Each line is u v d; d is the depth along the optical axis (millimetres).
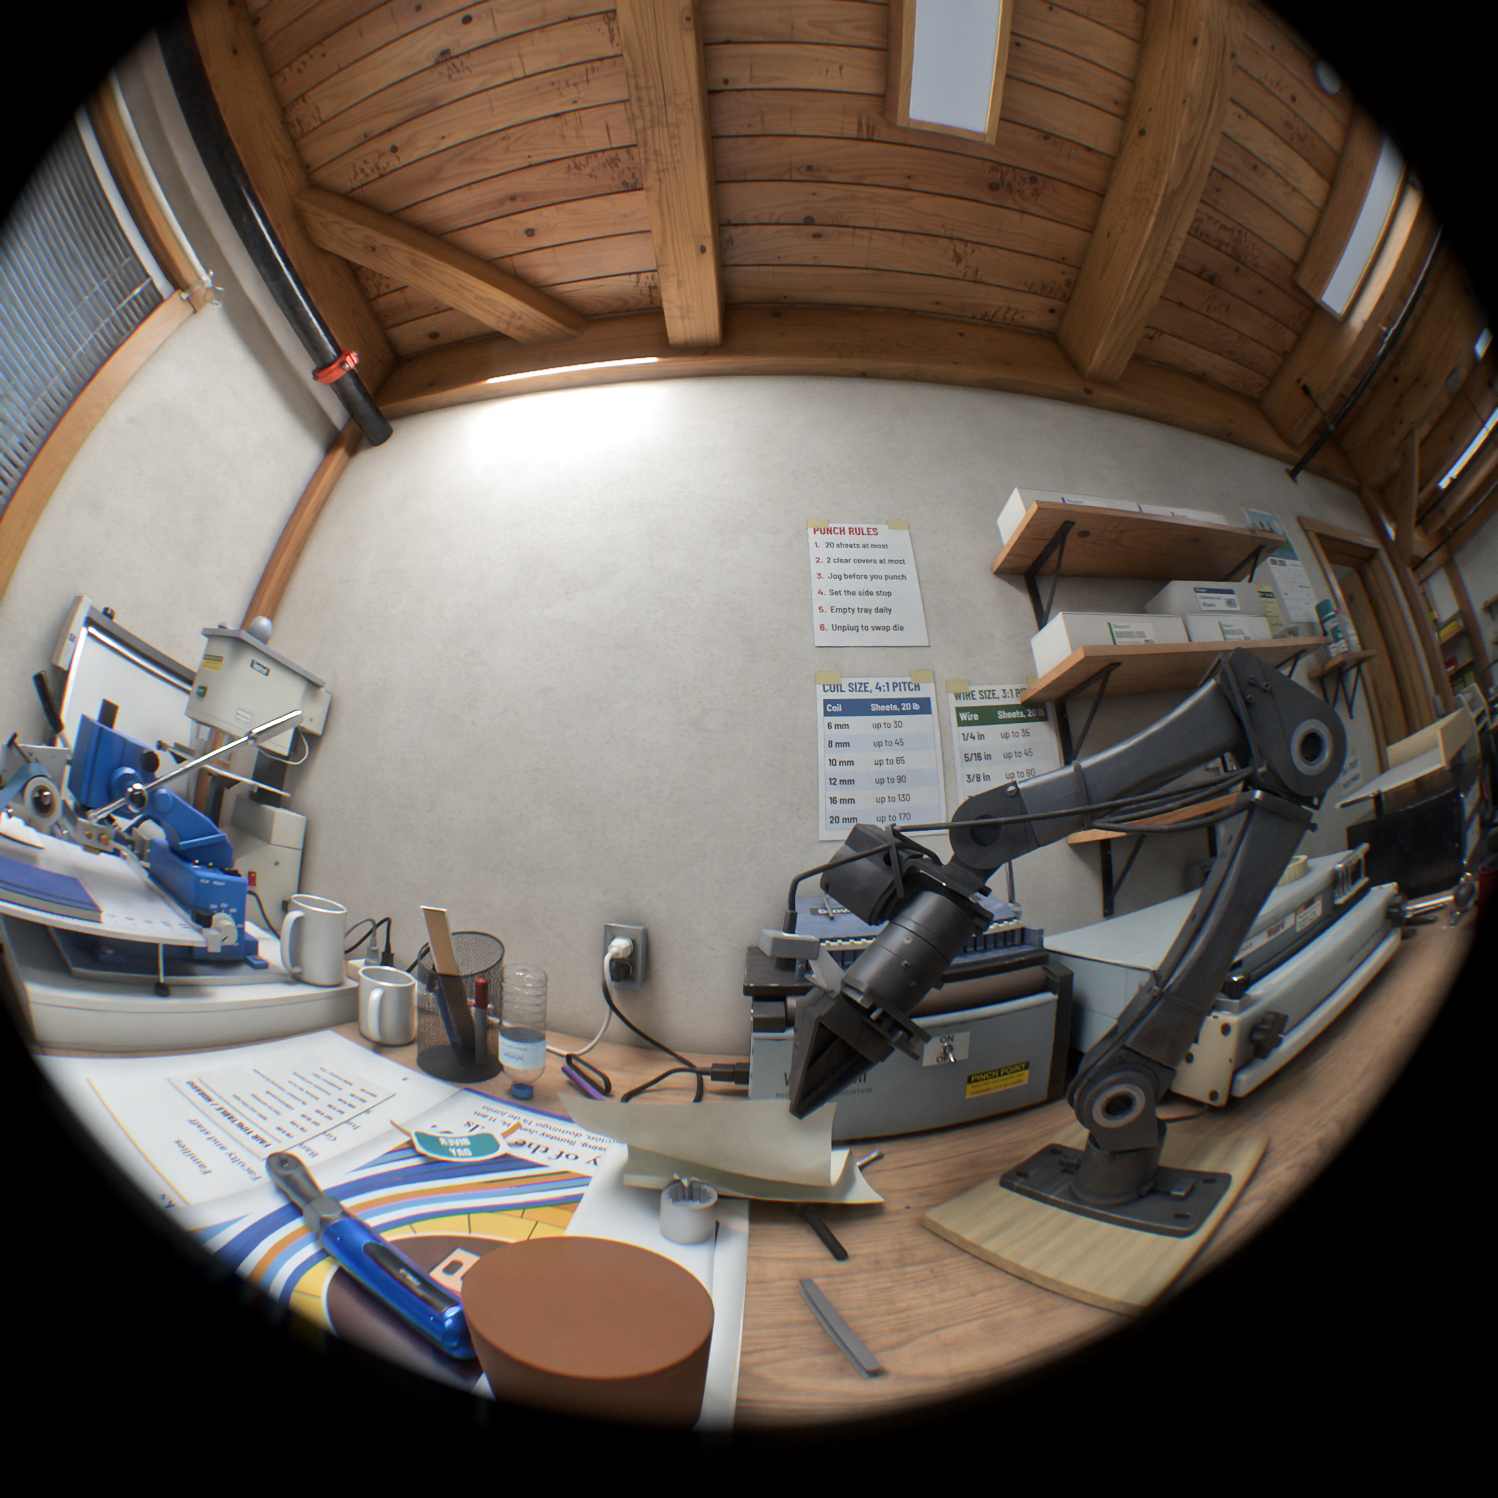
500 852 733
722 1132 228
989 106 597
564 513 1069
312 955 388
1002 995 365
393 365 1421
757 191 1009
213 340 691
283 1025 281
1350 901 191
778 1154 210
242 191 469
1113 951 346
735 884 698
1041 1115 258
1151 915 434
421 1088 303
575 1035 580
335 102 544
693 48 531
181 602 732
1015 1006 346
